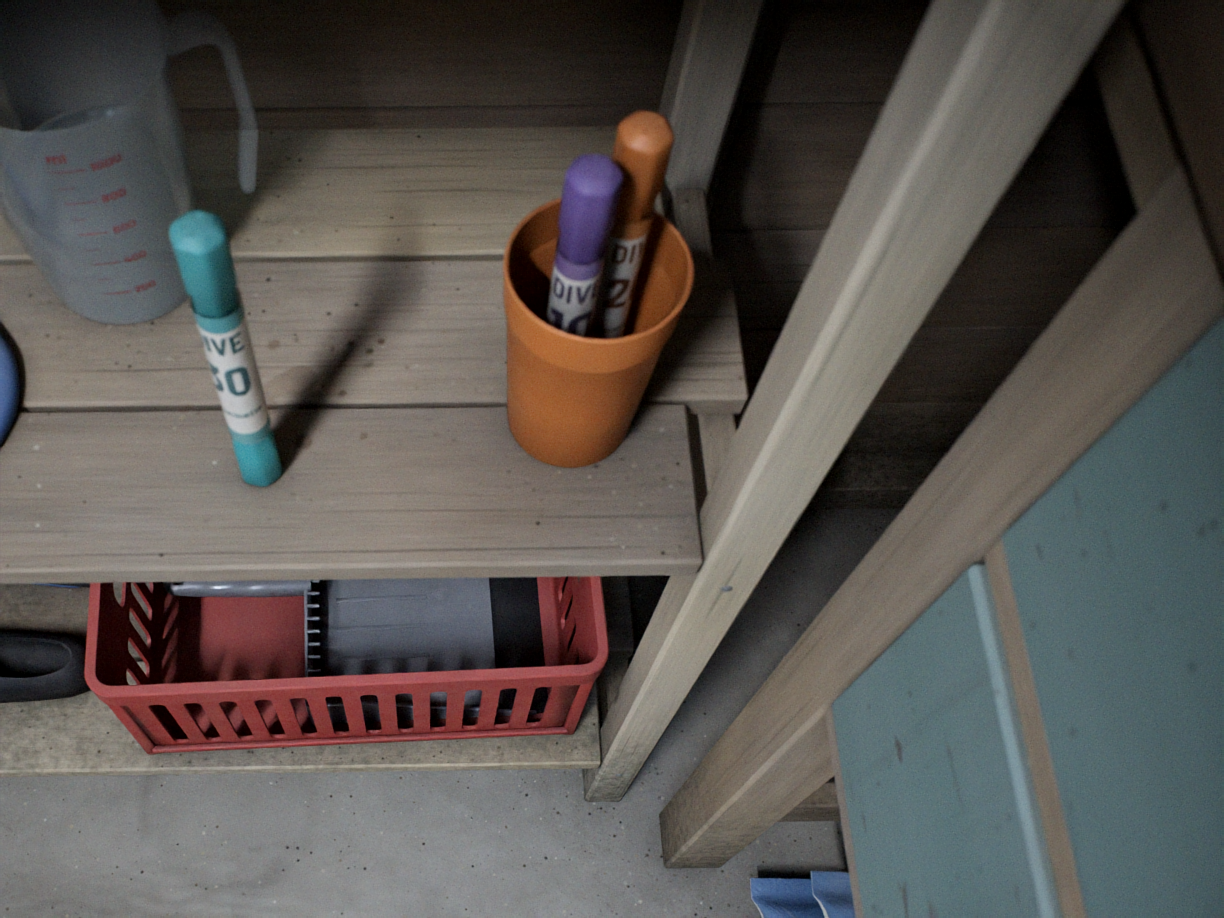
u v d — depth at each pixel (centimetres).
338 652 100.6
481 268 68.4
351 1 69.5
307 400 65.0
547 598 102.9
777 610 117.4
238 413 55.9
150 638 99.0
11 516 62.1
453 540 61.6
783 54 73.5
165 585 97.1
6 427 63.5
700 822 92.6
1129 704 35.4
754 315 98.1
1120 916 36.0
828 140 80.2
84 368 65.7
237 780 110.6
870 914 56.3
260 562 61.1
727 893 106.6
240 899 106.4
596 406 56.9
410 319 67.0
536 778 110.7
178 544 61.5
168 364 65.8
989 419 44.6
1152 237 34.5
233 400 54.9
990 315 98.6
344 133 72.3
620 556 61.2
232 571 61.4
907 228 37.5
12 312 67.2
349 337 66.5
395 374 65.6
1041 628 40.4
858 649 58.4
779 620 117.0
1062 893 39.9
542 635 101.6
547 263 57.4
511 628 101.3
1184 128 30.8
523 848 108.2
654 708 83.5
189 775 110.8
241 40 71.9
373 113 77.4
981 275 93.7
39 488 62.8
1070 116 78.6
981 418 45.2
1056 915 40.4
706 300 67.6
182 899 106.4
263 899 106.4
